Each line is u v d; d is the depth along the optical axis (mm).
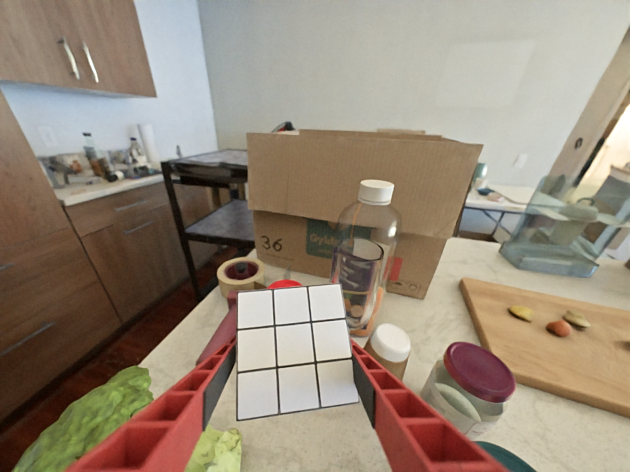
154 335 1468
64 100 1445
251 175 488
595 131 3398
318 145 423
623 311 458
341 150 413
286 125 2284
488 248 721
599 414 312
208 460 217
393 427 68
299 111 2438
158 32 1945
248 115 2612
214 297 490
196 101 2454
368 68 2106
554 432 292
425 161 377
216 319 437
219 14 2253
